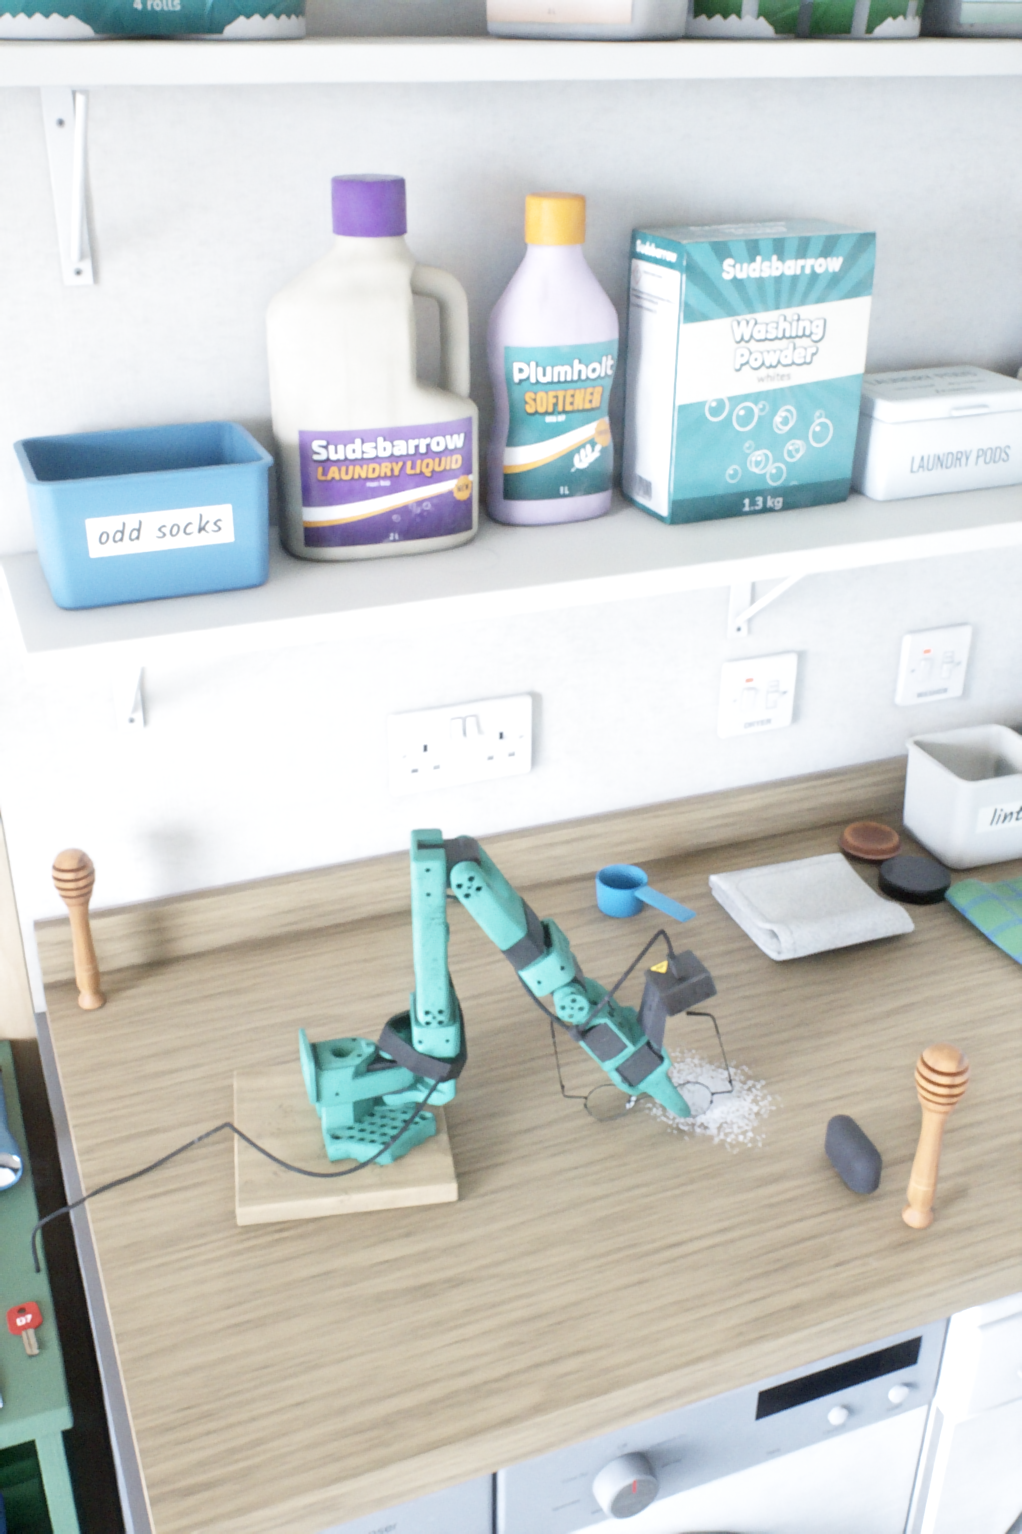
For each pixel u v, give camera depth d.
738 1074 1.276
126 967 1.406
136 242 1.155
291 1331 1.027
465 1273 1.075
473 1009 1.356
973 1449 1.213
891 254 1.405
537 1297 1.056
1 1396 1.050
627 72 1.017
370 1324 1.033
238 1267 1.079
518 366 1.227
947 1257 1.092
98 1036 1.317
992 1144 1.200
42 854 1.345
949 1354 1.170
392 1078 1.162
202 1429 0.956
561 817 1.543
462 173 1.224
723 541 1.262
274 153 1.164
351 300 1.122
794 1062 1.292
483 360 1.300
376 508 1.193
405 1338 1.022
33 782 1.313
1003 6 1.217
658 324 1.250
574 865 1.554
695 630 1.505
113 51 0.898
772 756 1.614
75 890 1.288
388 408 1.161
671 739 1.553
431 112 1.195
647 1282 1.069
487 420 1.325
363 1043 1.165
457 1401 0.977
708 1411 1.089
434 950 1.096
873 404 1.344
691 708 1.545
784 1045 1.313
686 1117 1.225
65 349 1.169
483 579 1.175
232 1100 1.242
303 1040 1.151
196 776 1.369
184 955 1.424
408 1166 1.147
